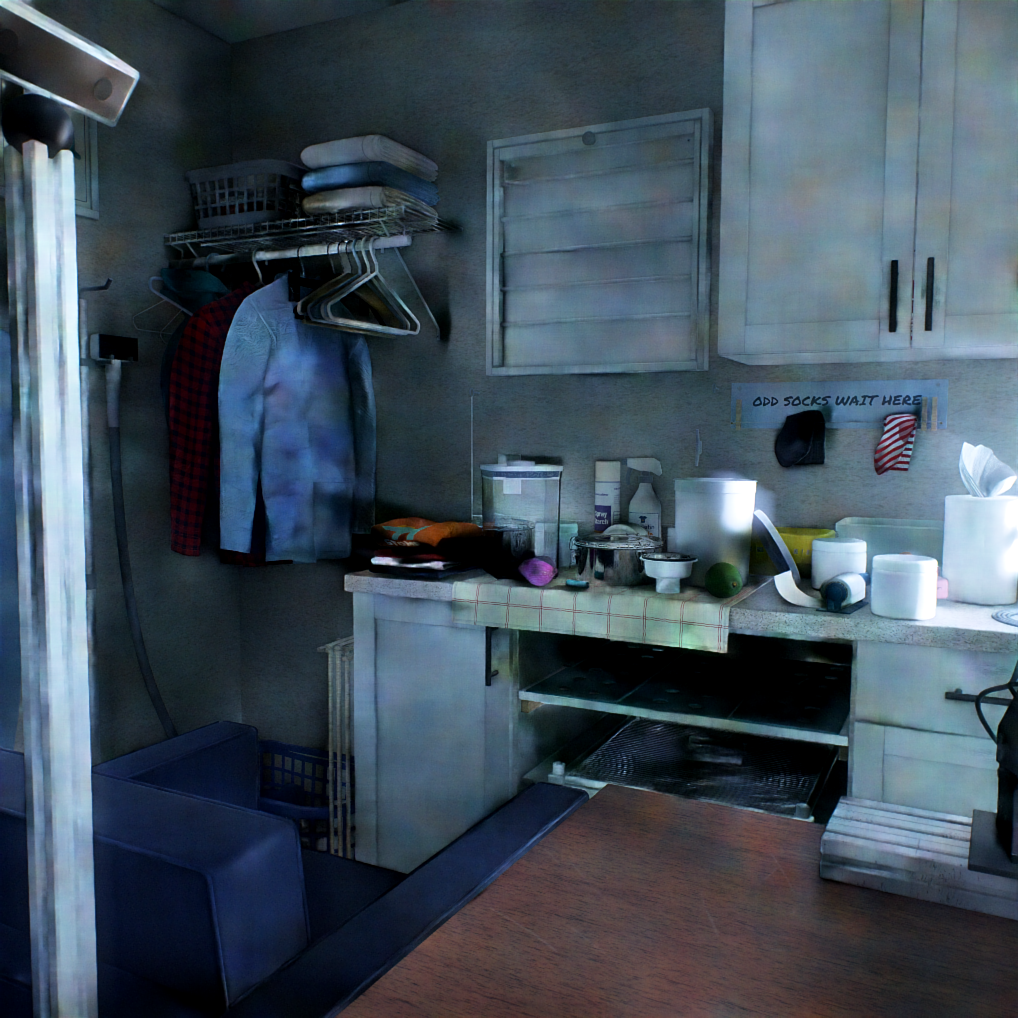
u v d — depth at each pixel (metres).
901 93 1.811
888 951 0.766
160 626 2.775
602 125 2.366
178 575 2.830
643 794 1.098
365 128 2.737
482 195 2.583
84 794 0.423
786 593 1.780
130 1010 0.960
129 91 0.435
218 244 2.924
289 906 1.065
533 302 2.522
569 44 2.443
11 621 2.240
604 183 2.412
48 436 0.400
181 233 2.671
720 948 0.769
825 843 0.886
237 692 3.078
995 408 2.062
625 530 2.200
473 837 1.374
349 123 2.760
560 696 1.949
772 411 2.258
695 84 2.306
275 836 1.045
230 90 2.945
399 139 2.689
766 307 1.957
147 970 1.027
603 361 2.445
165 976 1.014
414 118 2.662
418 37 2.640
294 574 2.961
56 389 0.408
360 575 2.104
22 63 0.382
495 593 1.941
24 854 1.094
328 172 2.425
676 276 2.319
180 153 2.773
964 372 2.084
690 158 2.285
